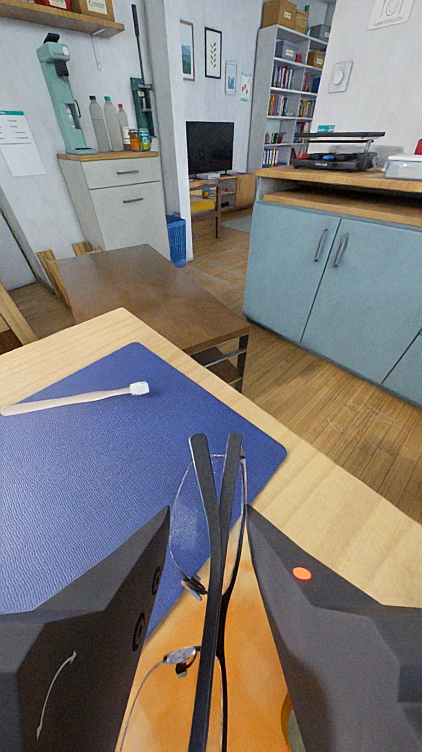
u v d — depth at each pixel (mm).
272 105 3841
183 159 2039
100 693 52
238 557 103
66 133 1505
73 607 54
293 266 1239
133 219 1831
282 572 69
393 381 1158
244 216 4037
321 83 1154
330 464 234
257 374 1374
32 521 200
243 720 131
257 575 90
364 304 1083
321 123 1227
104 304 1071
